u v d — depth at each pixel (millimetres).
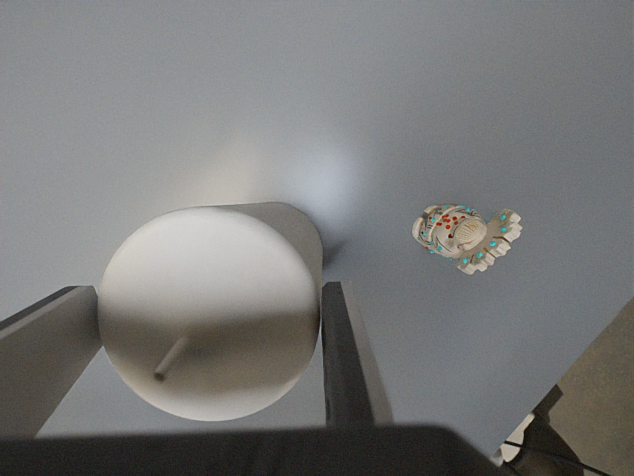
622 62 199
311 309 92
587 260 216
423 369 227
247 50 200
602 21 196
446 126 205
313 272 102
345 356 60
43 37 200
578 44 198
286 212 153
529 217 212
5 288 222
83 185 212
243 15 197
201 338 79
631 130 204
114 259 90
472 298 220
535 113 203
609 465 1012
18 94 205
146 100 205
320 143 207
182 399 91
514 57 199
